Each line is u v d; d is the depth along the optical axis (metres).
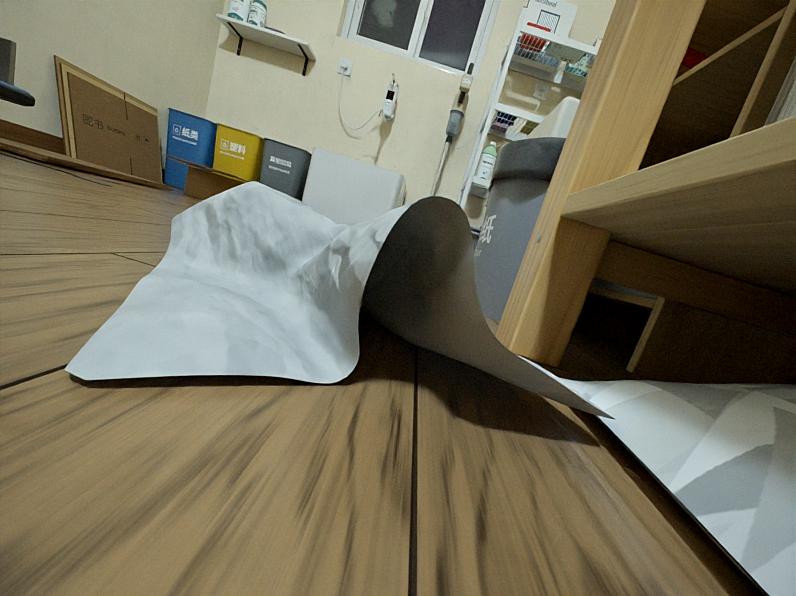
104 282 0.180
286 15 1.795
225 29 1.817
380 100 1.853
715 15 0.517
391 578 0.069
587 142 0.265
